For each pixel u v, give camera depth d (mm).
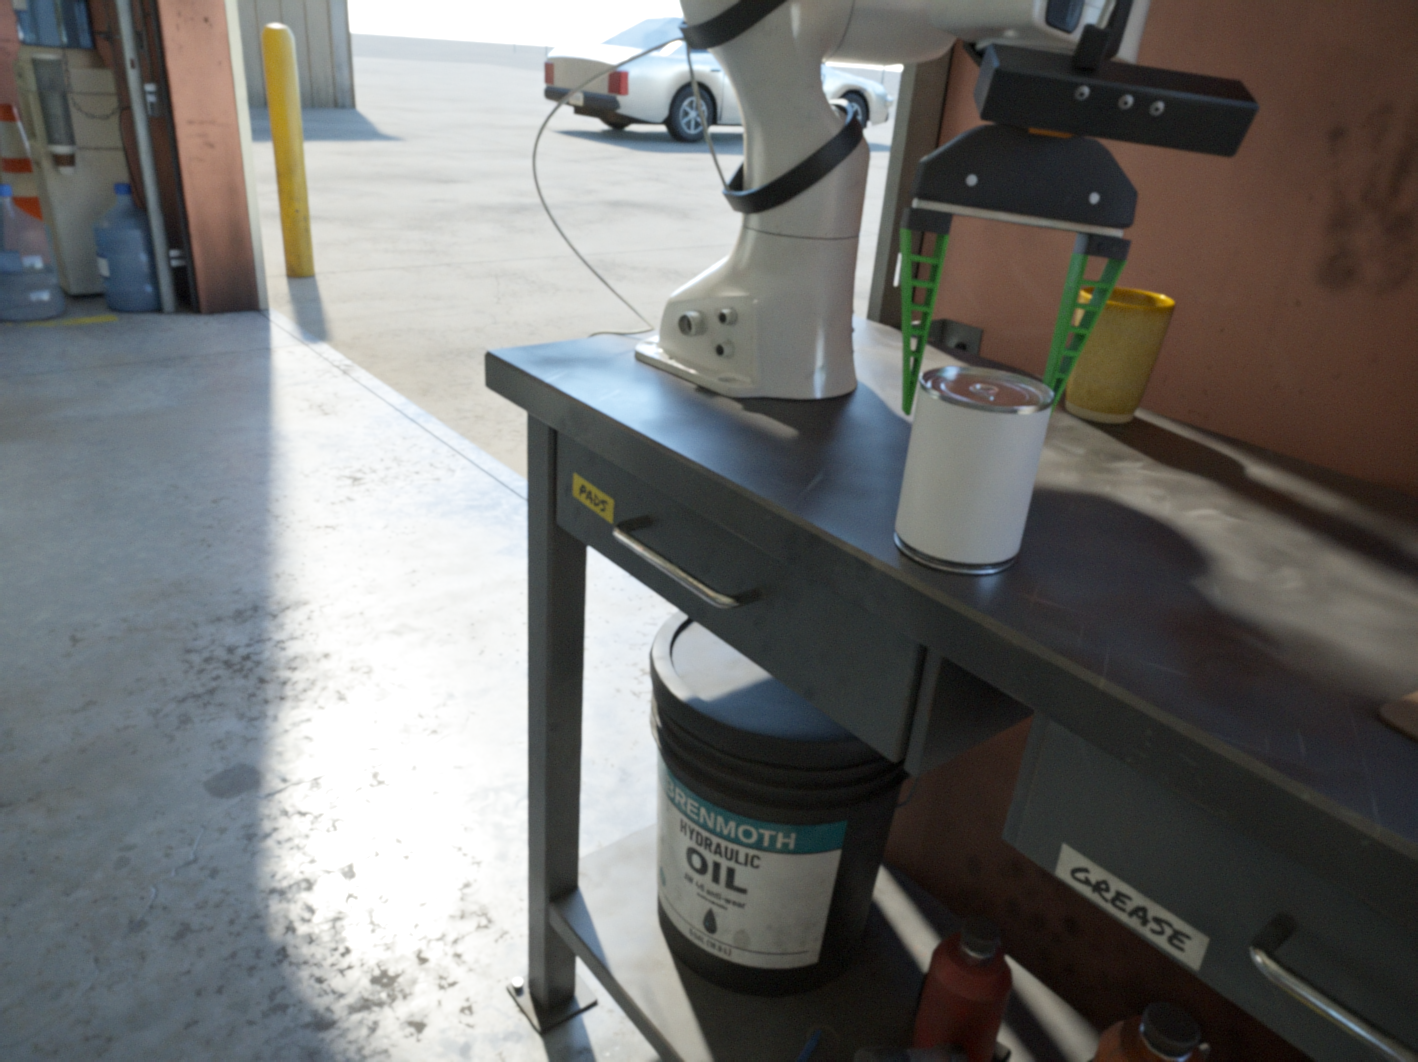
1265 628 610
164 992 1351
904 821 1601
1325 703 540
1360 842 457
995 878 1478
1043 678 572
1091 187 592
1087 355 927
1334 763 493
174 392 3415
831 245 904
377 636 2163
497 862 1604
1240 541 724
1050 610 611
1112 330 903
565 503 1005
